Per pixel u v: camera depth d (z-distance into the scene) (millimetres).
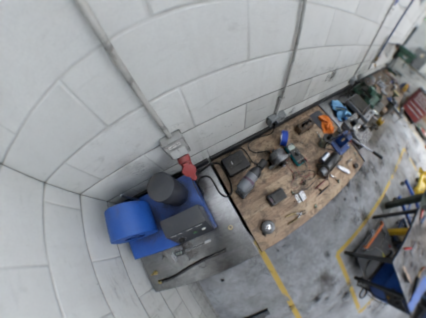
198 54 379
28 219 244
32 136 248
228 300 1208
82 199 633
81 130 375
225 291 1272
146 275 762
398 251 400
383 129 867
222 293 1264
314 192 826
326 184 828
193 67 413
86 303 262
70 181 514
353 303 695
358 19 326
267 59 495
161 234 758
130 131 508
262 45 425
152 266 780
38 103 207
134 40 260
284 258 1337
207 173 1016
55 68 183
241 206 884
